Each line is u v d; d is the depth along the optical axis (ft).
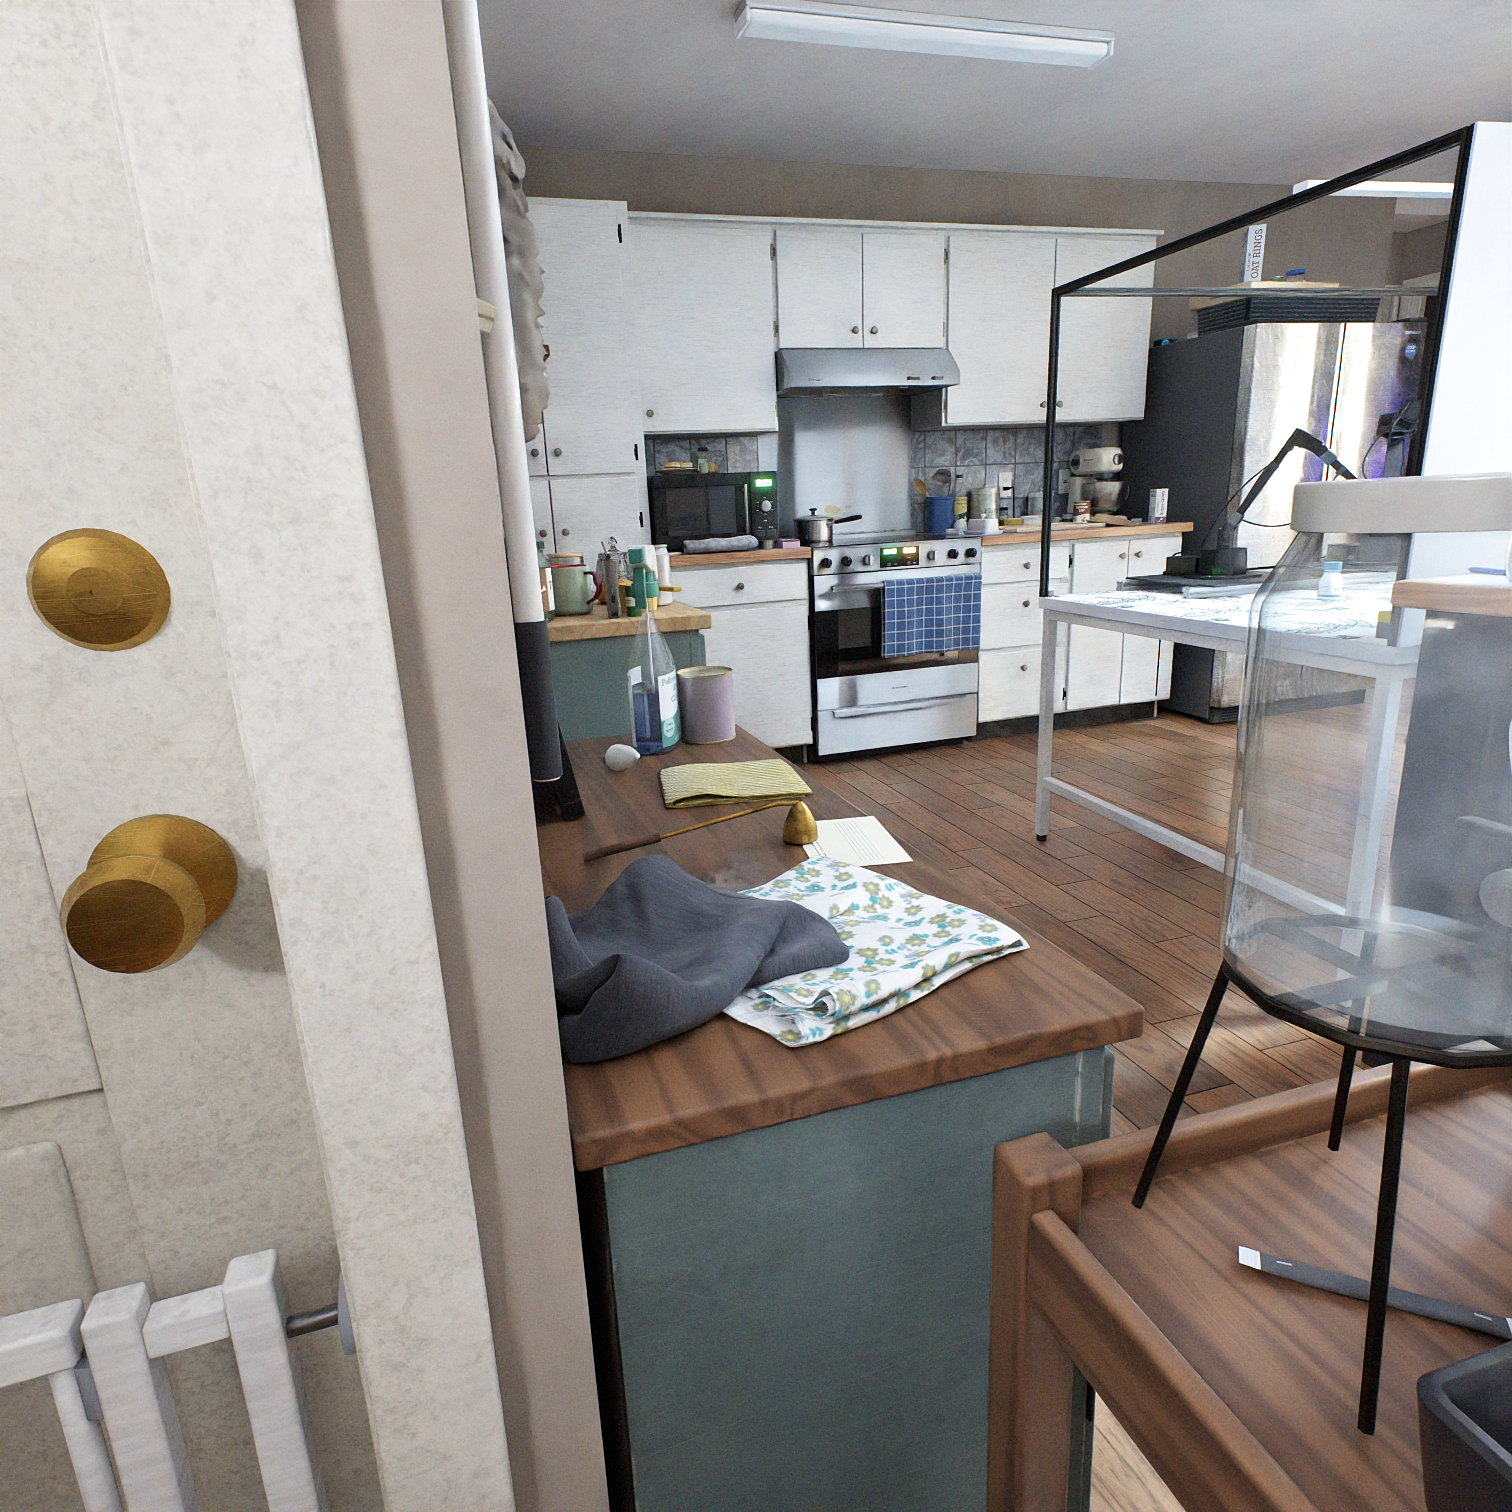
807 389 13.028
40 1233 1.658
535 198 11.053
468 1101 1.466
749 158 13.017
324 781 1.239
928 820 10.910
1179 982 7.153
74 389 1.374
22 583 1.411
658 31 9.447
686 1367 1.802
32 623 1.427
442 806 1.344
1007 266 13.378
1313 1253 1.539
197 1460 1.835
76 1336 1.457
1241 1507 1.152
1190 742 13.624
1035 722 14.543
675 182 12.810
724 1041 1.846
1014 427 15.156
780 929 2.129
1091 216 14.694
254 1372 1.535
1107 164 14.043
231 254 1.074
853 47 9.978
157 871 1.386
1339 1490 1.186
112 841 1.512
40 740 1.466
